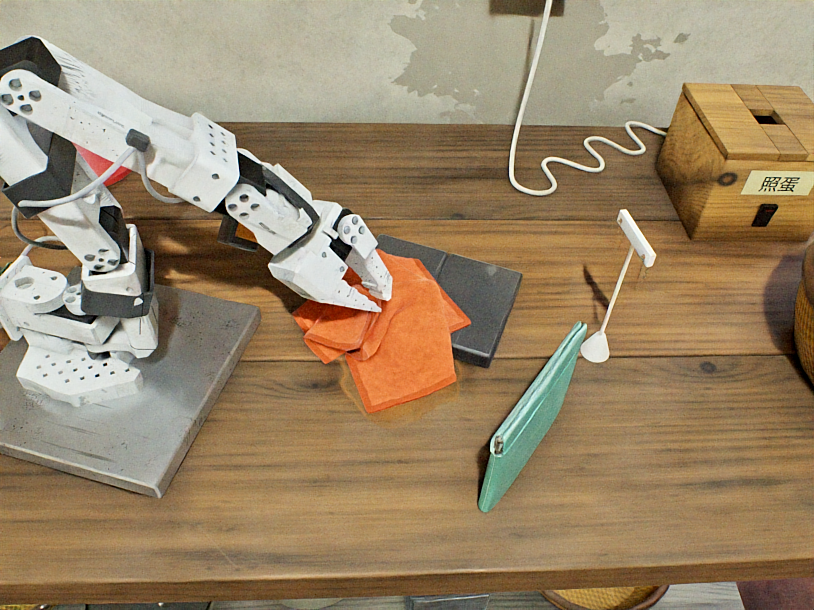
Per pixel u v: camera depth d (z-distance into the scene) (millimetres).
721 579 486
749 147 626
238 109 844
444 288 609
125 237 456
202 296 586
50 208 395
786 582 1268
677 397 558
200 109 841
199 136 410
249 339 575
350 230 492
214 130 429
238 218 435
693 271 665
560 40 799
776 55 825
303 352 573
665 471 509
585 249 680
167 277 626
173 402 510
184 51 785
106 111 375
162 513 468
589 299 632
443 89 838
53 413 498
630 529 476
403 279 597
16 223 404
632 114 878
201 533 460
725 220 678
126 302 460
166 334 555
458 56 807
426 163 769
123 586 440
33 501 469
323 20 768
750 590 1255
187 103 834
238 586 448
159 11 750
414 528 470
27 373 503
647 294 640
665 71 835
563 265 662
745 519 485
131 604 991
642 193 749
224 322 567
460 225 697
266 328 589
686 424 540
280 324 593
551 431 530
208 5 748
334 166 757
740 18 789
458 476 499
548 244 683
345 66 810
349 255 521
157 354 540
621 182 762
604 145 812
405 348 560
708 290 647
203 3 746
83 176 429
